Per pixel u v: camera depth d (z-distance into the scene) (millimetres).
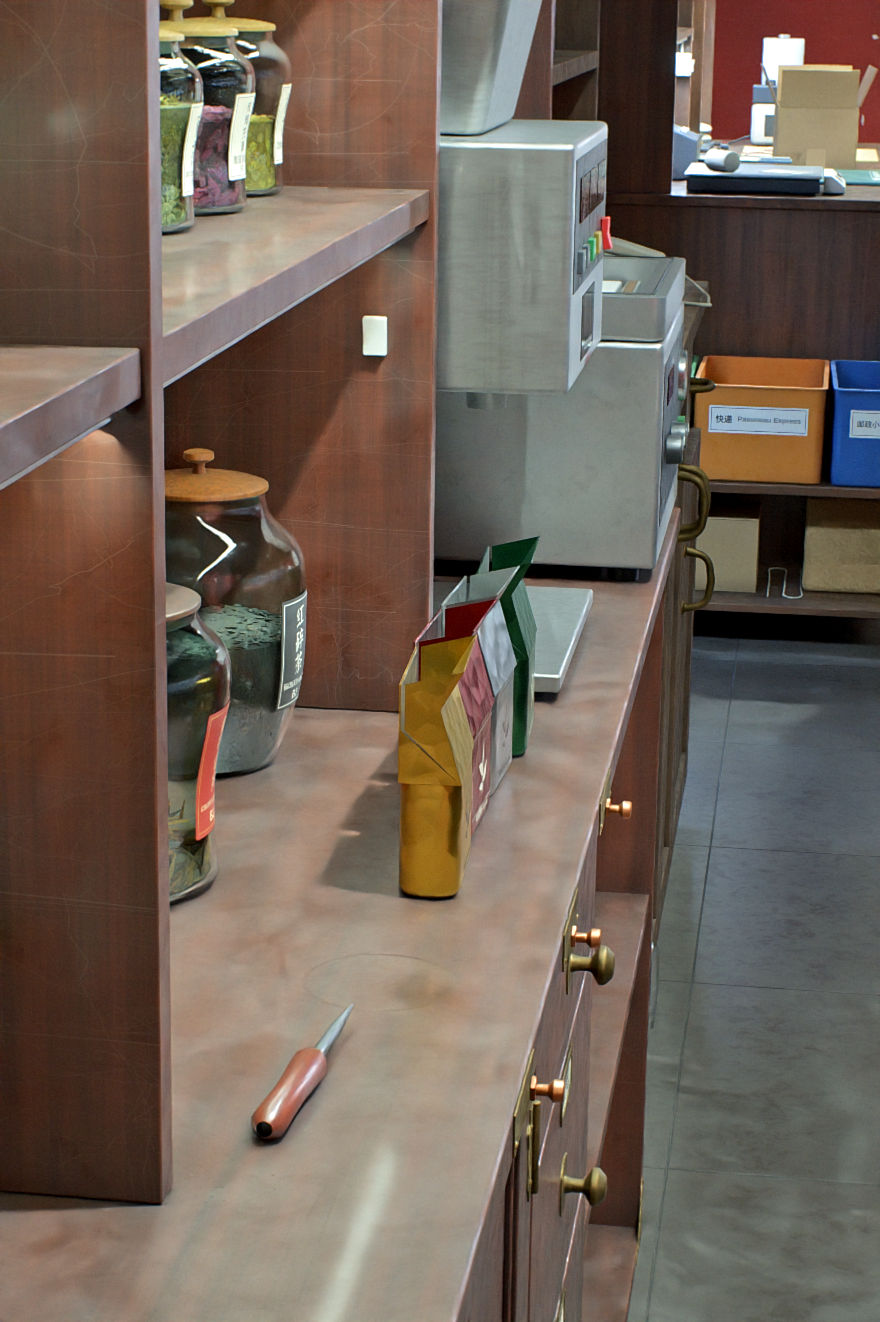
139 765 1081
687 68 6264
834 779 4635
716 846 4272
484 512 2280
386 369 1818
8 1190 1140
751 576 5543
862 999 3646
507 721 1723
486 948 1433
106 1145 1128
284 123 1785
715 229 5747
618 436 2247
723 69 8133
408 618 1861
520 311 1840
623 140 5724
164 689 1087
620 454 2250
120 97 1012
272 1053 1291
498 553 1827
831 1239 2955
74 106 1016
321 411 1832
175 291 1214
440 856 1496
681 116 6324
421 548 1847
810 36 8070
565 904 1502
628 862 2685
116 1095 1121
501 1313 1416
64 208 1027
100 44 1008
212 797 1510
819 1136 3216
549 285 1832
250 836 1611
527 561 1774
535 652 1965
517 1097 1249
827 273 5737
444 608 1664
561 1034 1631
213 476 1706
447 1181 1158
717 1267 2888
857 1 8024
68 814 1091
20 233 1032
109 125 1016
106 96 1013
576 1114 1792
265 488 1707
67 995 1112
